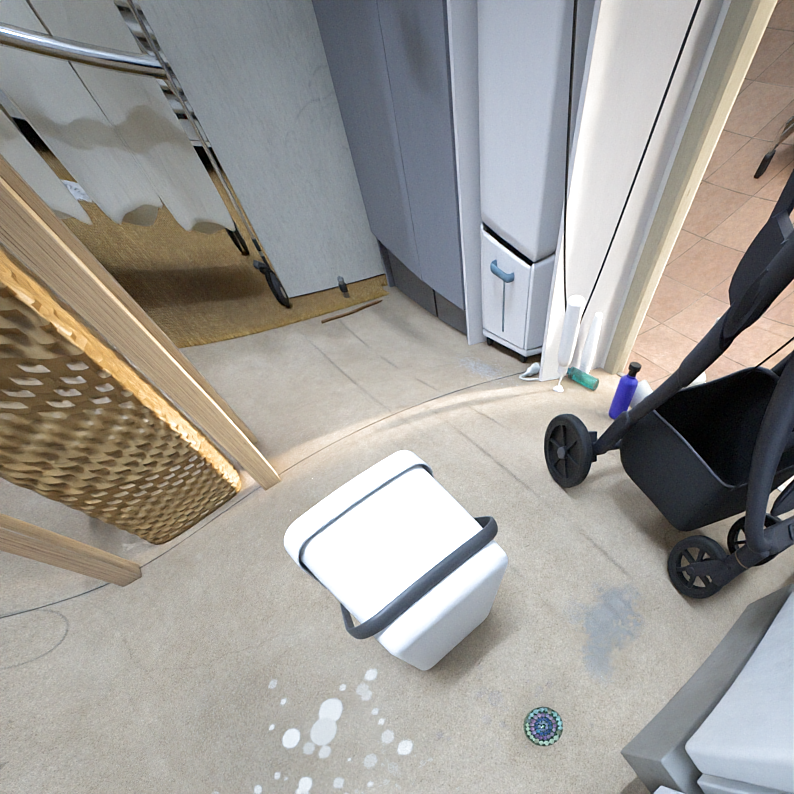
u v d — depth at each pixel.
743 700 0.231
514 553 0.515
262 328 0.818
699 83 0.487
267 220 0.794
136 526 0.490
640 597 0.493
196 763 0.410
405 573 0.232
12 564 0.525
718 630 0.478
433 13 0.524
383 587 0.228
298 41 0.736
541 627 0.476
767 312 0.851
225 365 0.761
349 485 0.225
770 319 0.840
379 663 0.460
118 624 0.485
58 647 0.470
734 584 0.508
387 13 0.583
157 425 0.414
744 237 0.980
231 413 0.561
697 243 0.994
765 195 1.036
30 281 0.361
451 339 0.806
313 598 0.492
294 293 0.873
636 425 0.355
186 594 0.503
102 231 0.894
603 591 0.495
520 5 0.461
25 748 0.416
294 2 0.724
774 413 0.201
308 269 0.860
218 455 0.525
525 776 0.415
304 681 0.451
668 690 0.448
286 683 0.450
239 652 0.465
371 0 0.599
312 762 0.417
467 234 0.609
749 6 0.452
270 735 0.427
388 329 0.834
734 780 0.204
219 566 0.520
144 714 0.432
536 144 0.483
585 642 0.469
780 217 0.187
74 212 0.712
